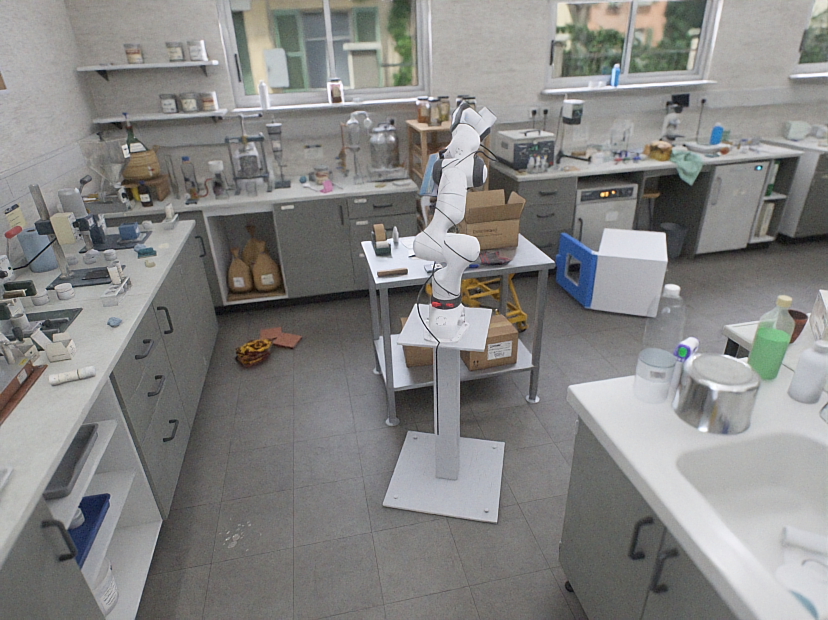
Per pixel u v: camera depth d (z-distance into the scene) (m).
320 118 4.178
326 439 2.734
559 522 2.204
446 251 1.900
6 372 1.641
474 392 3.051
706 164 4.273
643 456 1.288
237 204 3.668
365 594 1.948
